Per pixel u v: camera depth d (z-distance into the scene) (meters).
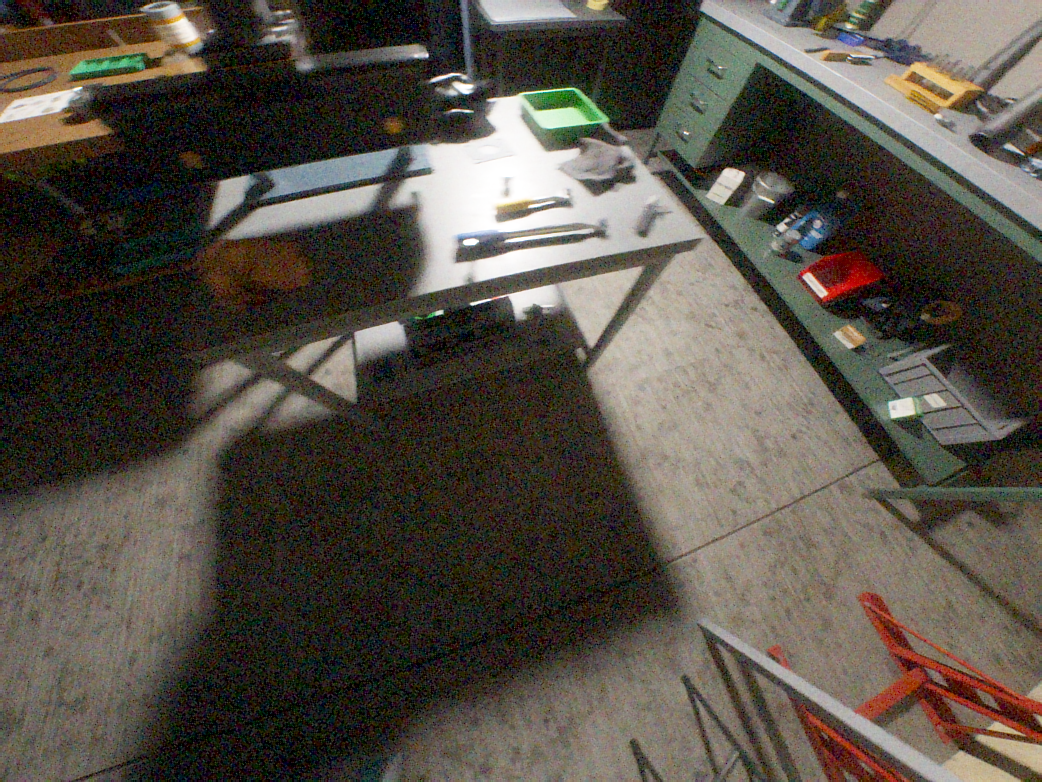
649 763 0.767
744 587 1.030
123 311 1.451
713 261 1.731
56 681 0.842
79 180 1.919
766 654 0.944
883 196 1.310
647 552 1.076
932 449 1.081
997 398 1.050
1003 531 1.126
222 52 0.309
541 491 1.160
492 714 0.867
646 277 0.728
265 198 0.582
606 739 0.847
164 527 1.045
